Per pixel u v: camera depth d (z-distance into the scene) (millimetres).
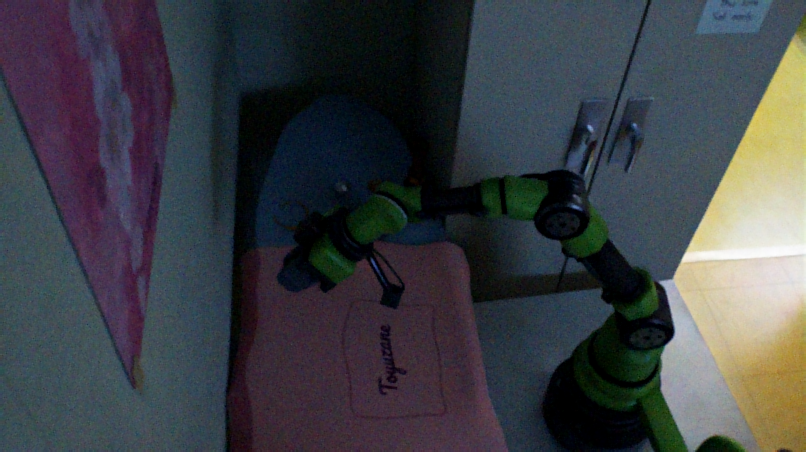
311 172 1405
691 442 1239
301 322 1178
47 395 385
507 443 1215
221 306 1092
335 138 1472
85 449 440
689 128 1248
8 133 355
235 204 1373
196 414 826
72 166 439
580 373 1149
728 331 2221
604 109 1187
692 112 1222
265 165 1793
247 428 1054
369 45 1587
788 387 2106
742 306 2287
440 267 1270
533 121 1188
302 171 1405
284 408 1080
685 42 1115
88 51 486
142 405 584
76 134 451
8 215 349
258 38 1537
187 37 920
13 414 342
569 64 1114
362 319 1192
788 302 2310
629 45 1104
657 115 1216
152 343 631
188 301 818
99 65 510
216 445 962
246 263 1256
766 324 2248
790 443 1991
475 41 1061
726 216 2540
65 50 439
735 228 2506
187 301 812
